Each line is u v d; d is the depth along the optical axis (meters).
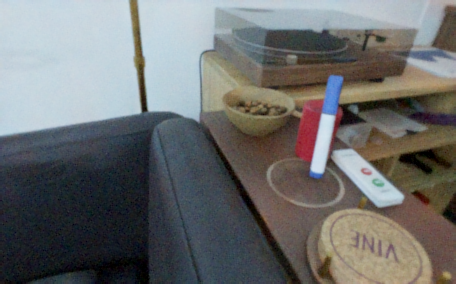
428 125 1.059
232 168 0.400
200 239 0.251
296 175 0.392
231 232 0.256
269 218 0.322
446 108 1.169
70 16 0.765
